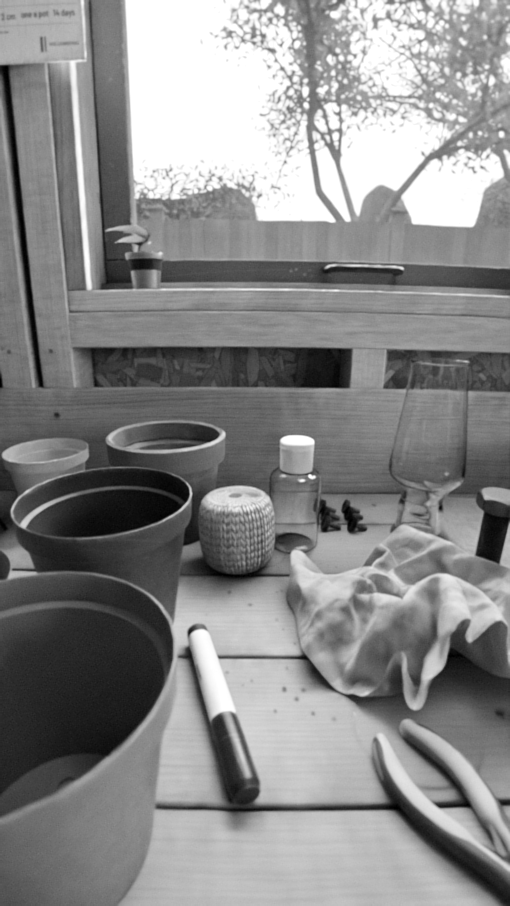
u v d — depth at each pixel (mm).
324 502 558
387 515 560
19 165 505
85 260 546
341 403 582
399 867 193
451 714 275
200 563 451
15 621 221
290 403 583
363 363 584
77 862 142
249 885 187
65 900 149
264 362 658
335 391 577
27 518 325
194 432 537
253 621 366
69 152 503
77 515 371
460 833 196
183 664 318
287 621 366
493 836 201
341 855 199
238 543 407
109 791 132
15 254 539
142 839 181
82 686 237
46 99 482
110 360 658
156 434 539
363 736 261
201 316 565
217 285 610
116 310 565
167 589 322
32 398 581
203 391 578
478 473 614
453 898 181
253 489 451
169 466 429
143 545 279
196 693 293
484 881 187
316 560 458
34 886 136
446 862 195
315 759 247
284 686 299
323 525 519
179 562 334
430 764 242
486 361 655
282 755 250
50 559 270
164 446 540
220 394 579
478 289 609
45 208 522
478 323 565
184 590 406
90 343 577
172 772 239
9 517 510
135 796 158
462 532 505
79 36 450
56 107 487
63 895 147
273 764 244
